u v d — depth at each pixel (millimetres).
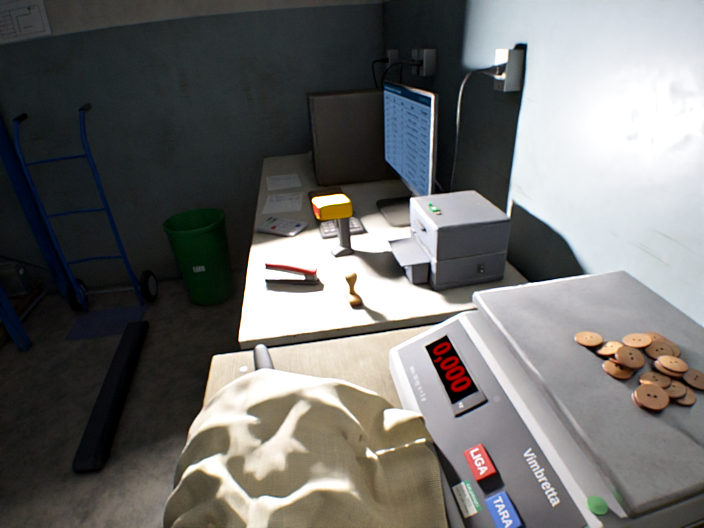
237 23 1938
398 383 483
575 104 742
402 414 420
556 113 805
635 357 356
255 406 426
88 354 1937
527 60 874
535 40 832
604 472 280
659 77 544
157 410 1602
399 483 372
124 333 1977
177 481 428
